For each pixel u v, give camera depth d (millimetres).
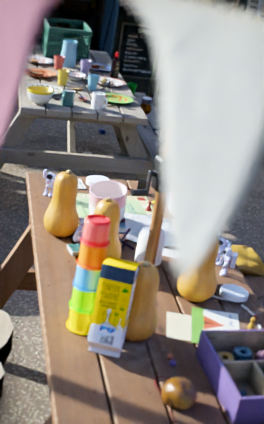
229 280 2617
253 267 3347
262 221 5150
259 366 2035
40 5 624
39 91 4329
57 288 2386
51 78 4877
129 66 7643
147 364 2072
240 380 2040
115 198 2808
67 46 5180
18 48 655
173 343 2192
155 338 2202
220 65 507
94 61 5597
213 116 520
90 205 2864
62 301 2317
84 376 1976
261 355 2104
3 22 663
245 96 497
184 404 1866
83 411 1839
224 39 500
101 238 2064
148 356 2112
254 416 1876
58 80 4735
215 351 2026
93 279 2102
